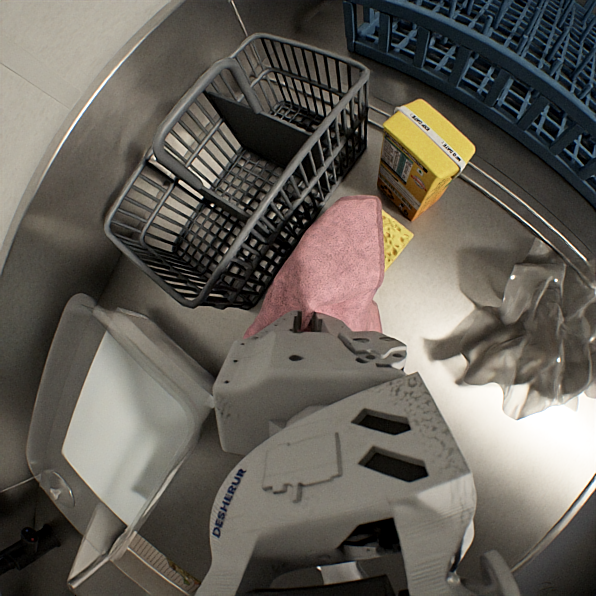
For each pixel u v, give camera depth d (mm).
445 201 266
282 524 51
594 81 215
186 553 295
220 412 91
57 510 343
